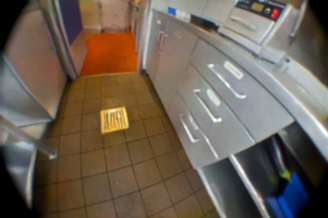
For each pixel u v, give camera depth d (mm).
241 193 615
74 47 1044
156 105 1242
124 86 1315
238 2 415
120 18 2436
